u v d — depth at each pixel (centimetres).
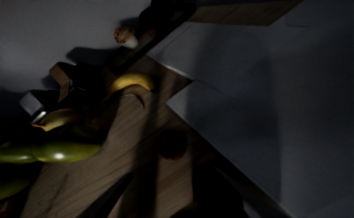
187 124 16.4
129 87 28.1
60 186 23.2
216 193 11.5
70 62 38.4
